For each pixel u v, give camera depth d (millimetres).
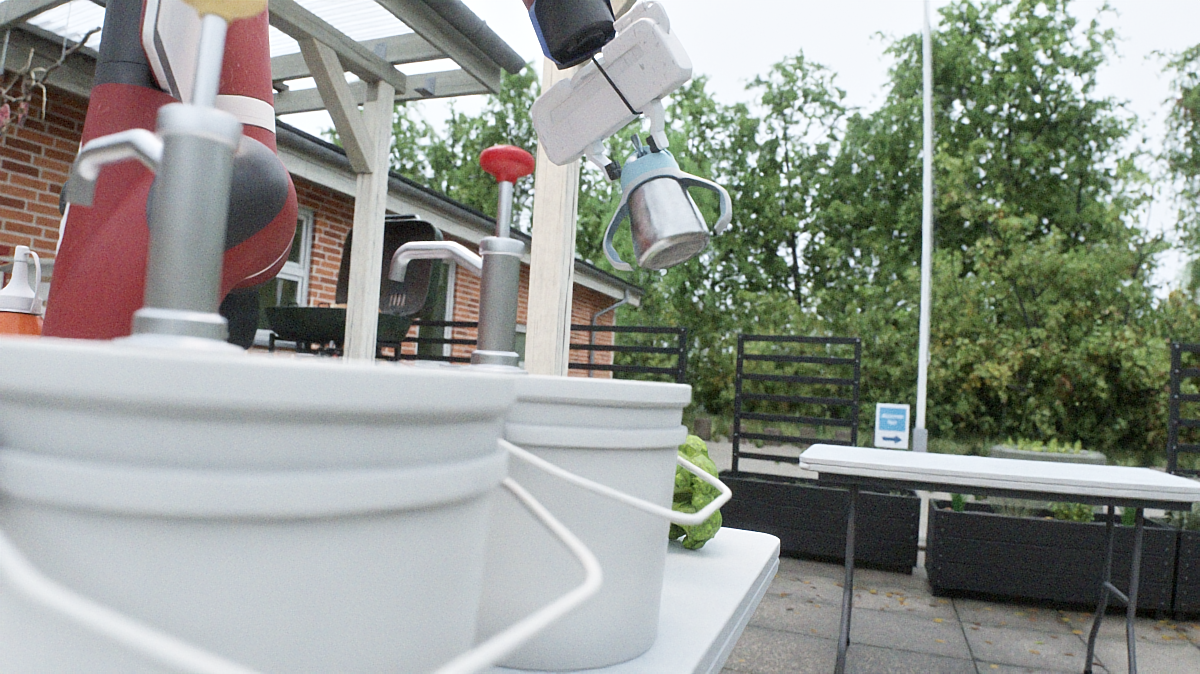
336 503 205
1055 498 1941
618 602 482
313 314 3212
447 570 251
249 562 198
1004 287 12506
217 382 188
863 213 17440
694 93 20503
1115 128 14603
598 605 474
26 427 189
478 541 278
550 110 788
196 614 192
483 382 252
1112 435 11800
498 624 468
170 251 303
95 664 188
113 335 508
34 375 182
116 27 544
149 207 524
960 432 14175
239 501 191
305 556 206
